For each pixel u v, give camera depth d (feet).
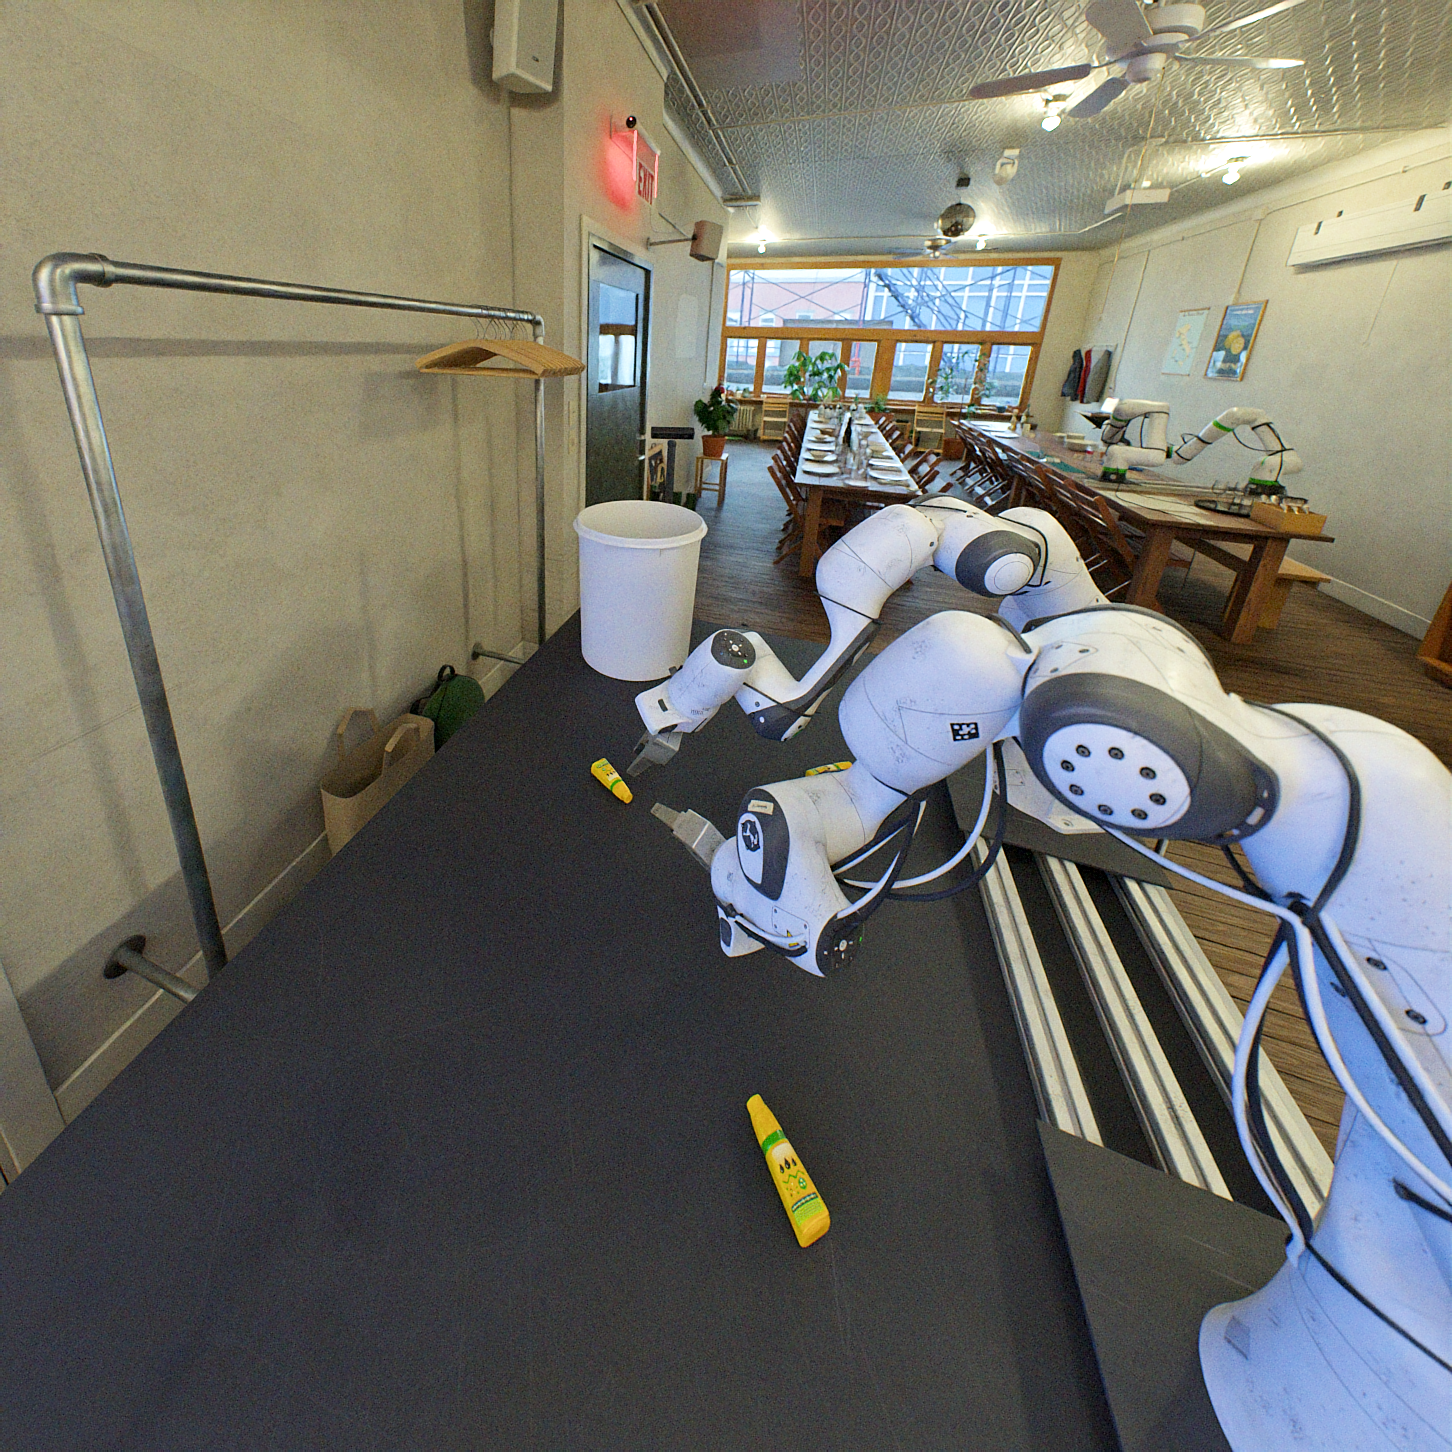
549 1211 1.785
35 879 3.440
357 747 5.964
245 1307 1.593
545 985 2.411
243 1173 1.846
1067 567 2.675
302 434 4.858
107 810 3.771
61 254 2.370
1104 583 13.480
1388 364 12.516
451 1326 1.572
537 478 6.876
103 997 3.887
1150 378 21.471
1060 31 8.801
